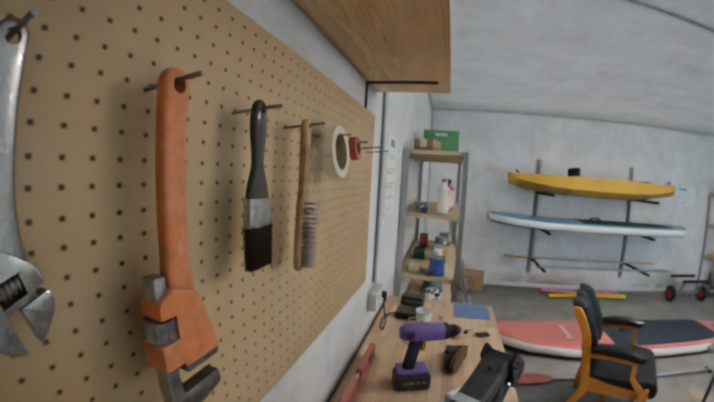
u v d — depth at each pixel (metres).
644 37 1.637
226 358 0.423
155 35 0.274
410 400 0.936
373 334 1.402
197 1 0.320
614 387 1.499
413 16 0.608
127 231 0.267
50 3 0.161
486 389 0.534
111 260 0.249
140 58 0.262
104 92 0.229
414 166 2.878
